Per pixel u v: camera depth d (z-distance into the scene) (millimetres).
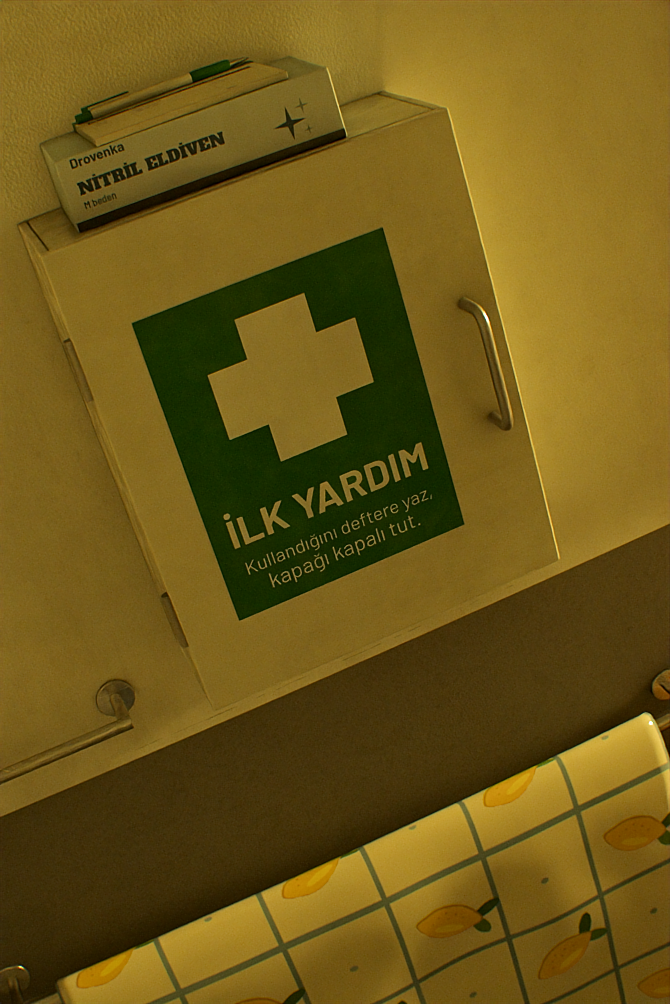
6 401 1167
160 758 1333
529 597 1401
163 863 1376
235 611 1146
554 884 1430
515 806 1396
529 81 1212
